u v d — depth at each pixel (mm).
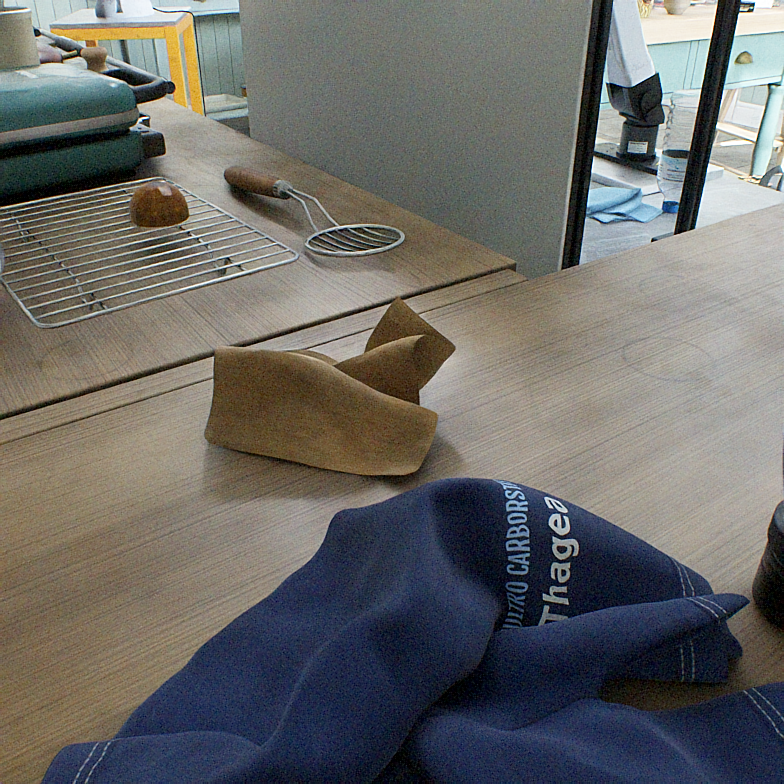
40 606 356
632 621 316
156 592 364
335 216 813
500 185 919
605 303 635
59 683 320
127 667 327
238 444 460
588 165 831
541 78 813
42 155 839
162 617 351
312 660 267
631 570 346
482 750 255
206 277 677
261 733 296
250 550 388
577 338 583
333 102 1189
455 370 541
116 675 324
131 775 255
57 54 1414
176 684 313
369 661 269
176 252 727
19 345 571
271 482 435
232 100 4584
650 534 399
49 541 393
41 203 851
